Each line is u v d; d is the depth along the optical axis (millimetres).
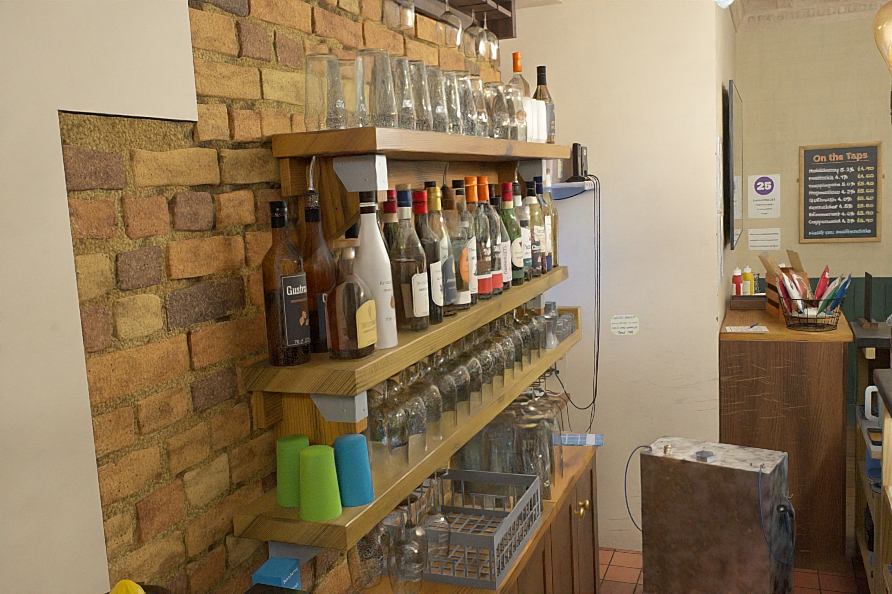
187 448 1379
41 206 1101
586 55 3838
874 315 5707
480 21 2702
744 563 2827
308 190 1587
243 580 1525
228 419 1480
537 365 2549
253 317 1553
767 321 4003
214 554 1444
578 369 4059
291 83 1680
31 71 1086
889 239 5609
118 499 1230
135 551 1273
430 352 1752
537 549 2282
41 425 1100
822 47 5594
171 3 1341
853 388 5820
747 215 5909
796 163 5749
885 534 2968
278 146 1594
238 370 1513
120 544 1236
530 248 2533
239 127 1515
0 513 1041
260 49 1579
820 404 3684
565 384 3921
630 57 3770
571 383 4081
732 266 5218
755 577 2811
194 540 1396
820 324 3858
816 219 5747
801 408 3715
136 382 1268
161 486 1324
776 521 2831
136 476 1267
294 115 1689
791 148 5747
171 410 1340
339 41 1876
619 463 4050
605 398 4030
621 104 3813
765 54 5724
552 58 3896
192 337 1390
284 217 1483
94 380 1189
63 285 1135
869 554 3613
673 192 3784
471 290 2079
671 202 3793
